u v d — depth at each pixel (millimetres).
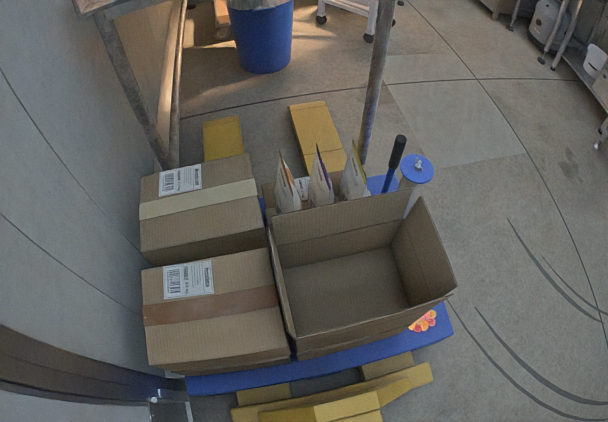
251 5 1353
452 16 2149
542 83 1782
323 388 995
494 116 1591
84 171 679
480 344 1034
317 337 612
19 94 424
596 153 1483
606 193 1338
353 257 902
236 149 1376
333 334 628
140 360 750
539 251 1200
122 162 933
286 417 649
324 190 832
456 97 1656
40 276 441
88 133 718
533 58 1935
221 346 652
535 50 2002
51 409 346
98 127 781
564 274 1137
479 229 1265
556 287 1111
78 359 467
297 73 1742
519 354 995
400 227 814
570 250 1190
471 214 1301
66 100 609
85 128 702
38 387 333
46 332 414
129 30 1076
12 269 368
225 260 749
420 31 1994
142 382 693
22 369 309
